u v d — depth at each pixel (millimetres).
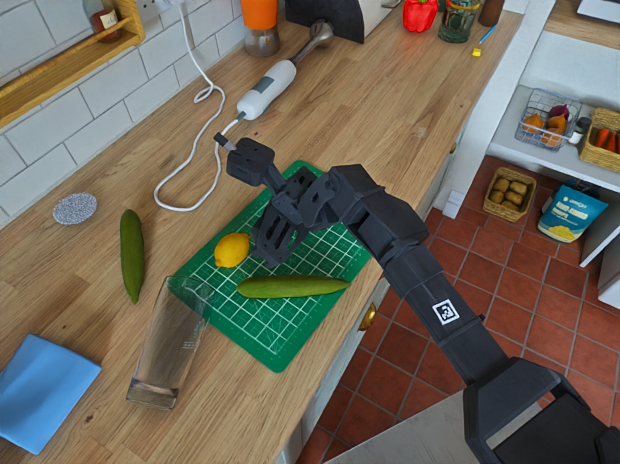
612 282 1545
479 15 1168
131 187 791
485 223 1901
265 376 582
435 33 1139
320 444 1350
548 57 1701
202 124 902
